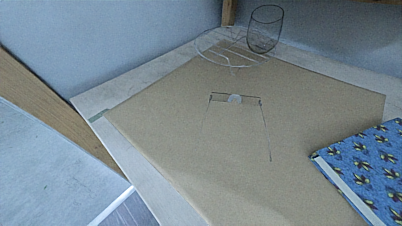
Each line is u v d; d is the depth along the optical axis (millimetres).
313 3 489
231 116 359
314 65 492
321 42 527
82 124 489
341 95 405
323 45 528
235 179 270
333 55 526
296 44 580
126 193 1055
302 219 236
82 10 366
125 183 1097
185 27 604
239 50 550
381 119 357
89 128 513
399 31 421
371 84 432
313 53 537
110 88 418
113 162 684
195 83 433
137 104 381
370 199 222
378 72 482
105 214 983
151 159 292
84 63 420
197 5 593
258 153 301
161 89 417
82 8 365
